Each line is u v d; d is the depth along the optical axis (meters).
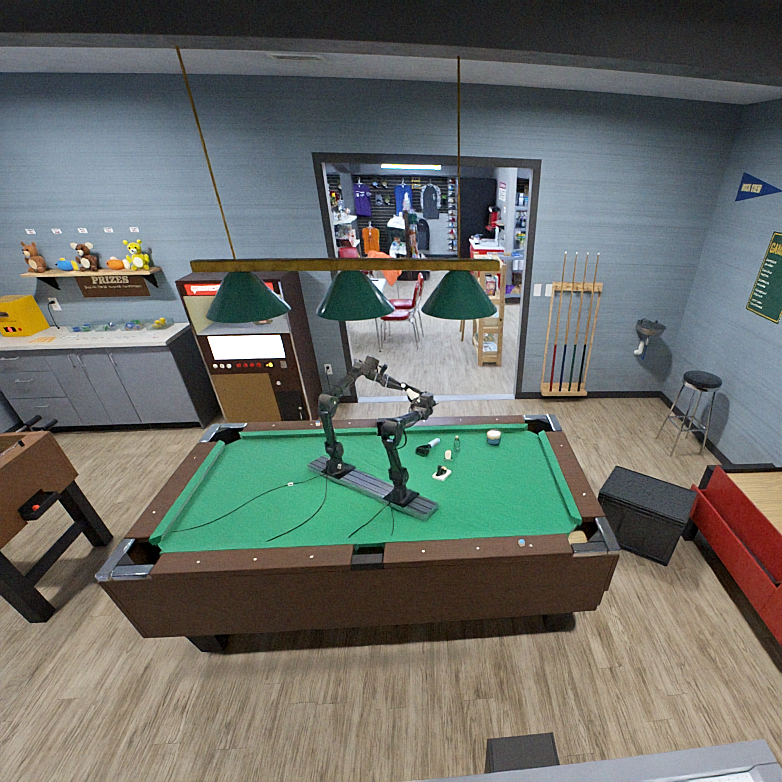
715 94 3.126
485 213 9.119
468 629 2.548
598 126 3.467
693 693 2.266
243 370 3.839
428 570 1.930
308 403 4.117
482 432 2.858
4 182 3.250
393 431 1.935
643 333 4.363
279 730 2.052
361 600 2.014
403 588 1.990
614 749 2.036
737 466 3.154
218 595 1.894
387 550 1.930
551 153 3.557
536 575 2.031
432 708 2.170
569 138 3.502
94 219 3.480
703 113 3.471
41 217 3.423
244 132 3.253
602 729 2.110
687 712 2.184
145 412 4.063
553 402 4.963
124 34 1.145
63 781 1.827
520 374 4.806
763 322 3.430
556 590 2.120
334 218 8.917
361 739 2.037
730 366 3.866
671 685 2.300
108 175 3.311
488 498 2.310
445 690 2.248
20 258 3.582
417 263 1.713
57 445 2.535
